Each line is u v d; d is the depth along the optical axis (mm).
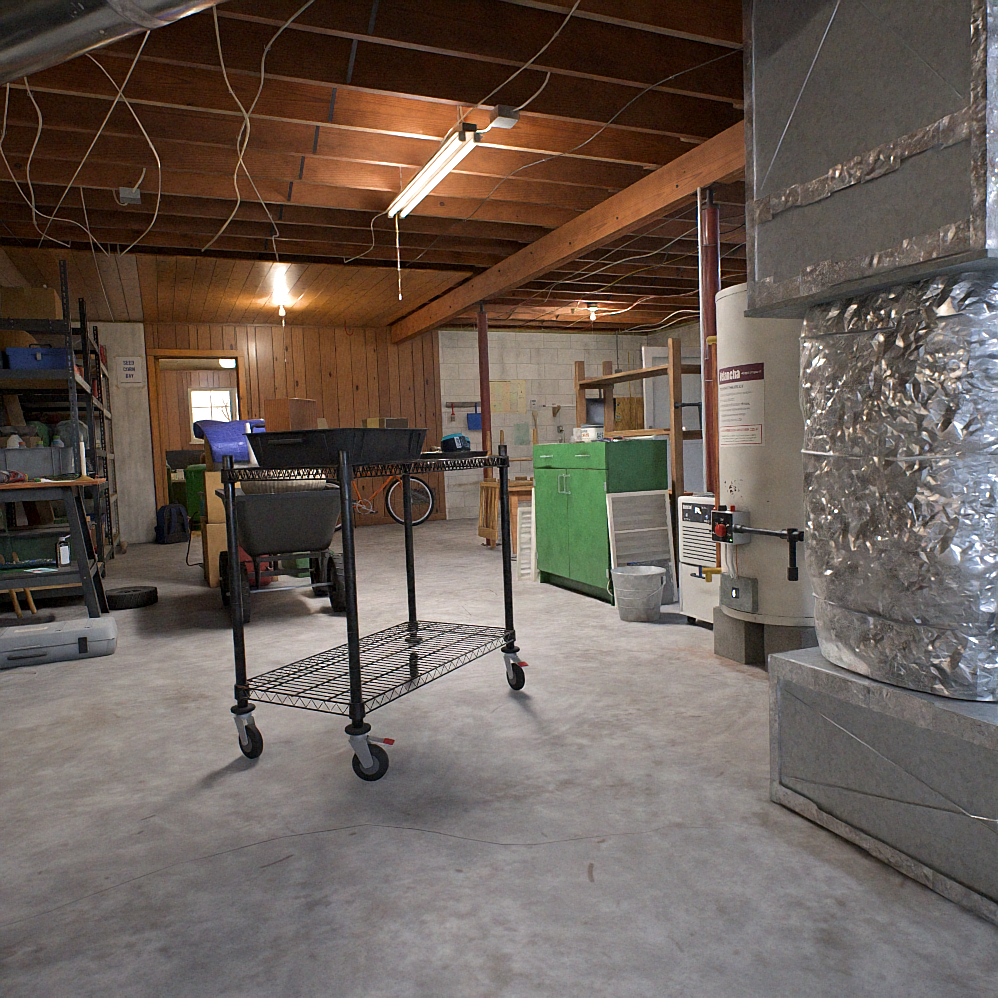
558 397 10535
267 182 4707
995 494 1451
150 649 3718
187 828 1900
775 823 1813
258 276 6586
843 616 1716
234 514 2291
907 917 1443
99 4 1691
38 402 6435
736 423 2939
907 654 1585
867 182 1545
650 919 1467
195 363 12384
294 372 9151
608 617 4024
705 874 1612
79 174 4318
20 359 4775
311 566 5046
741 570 2966
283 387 9109
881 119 1506
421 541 7704
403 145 4198
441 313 7878
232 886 1635
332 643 3698
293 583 5475
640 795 1983
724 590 3045
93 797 2097
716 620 3233
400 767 2217
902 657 1595
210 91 3438
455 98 3456
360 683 2114
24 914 1562
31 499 4043
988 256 1319
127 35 1813
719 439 3095
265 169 4314
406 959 1379
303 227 5589
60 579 4066
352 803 2001
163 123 3737
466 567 5904
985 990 1248
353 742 2112
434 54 3409
